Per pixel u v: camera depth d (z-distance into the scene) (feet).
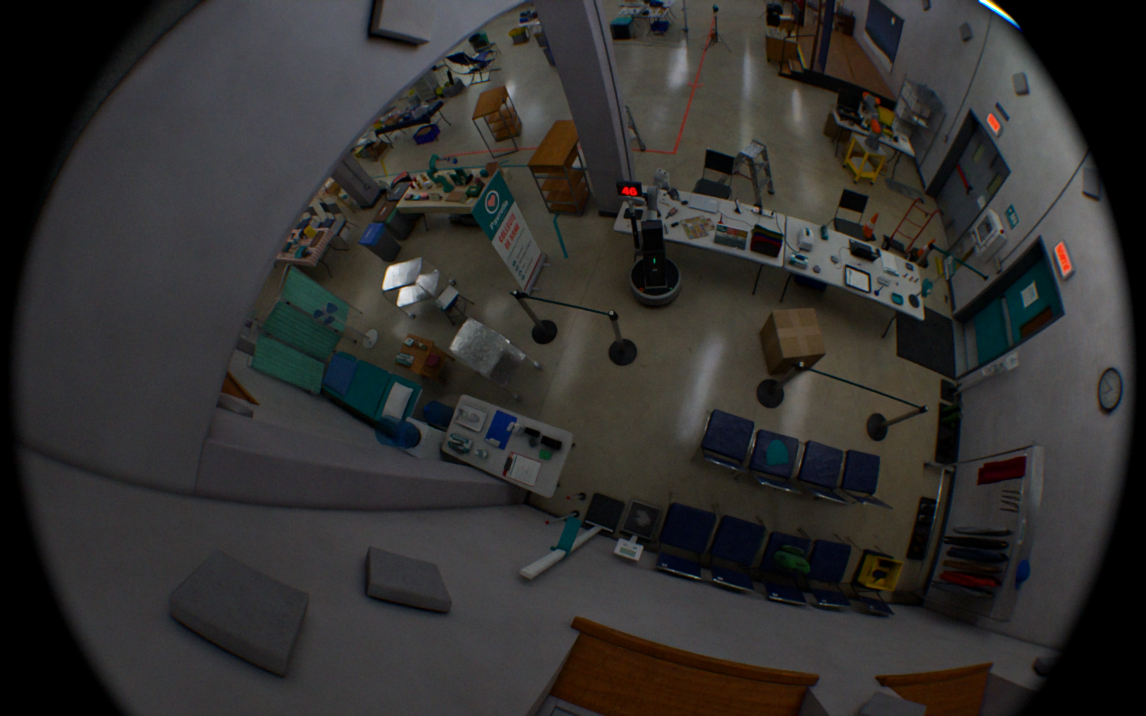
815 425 10.457
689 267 13.369
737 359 11.862
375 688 1.548
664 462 11.460
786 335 10.001
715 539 9.090
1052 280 3.059
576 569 6.460
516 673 2.466
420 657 2.176
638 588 6.288
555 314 14.111
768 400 11.081
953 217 9.508
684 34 20.462
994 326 6.887
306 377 14.286
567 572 6.097
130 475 1.337
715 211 11.053
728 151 14.856
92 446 0.883
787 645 4.167
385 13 2.196
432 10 2.687
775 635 4.642
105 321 0.999
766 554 8.465
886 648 3.597
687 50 19.231
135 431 1.436
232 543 2.038
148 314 1.480
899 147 10.060
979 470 5.746
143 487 1.480
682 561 8.478
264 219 2.457
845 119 11.120
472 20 3.533
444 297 13.871
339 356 14.867
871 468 8.217
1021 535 2.745
